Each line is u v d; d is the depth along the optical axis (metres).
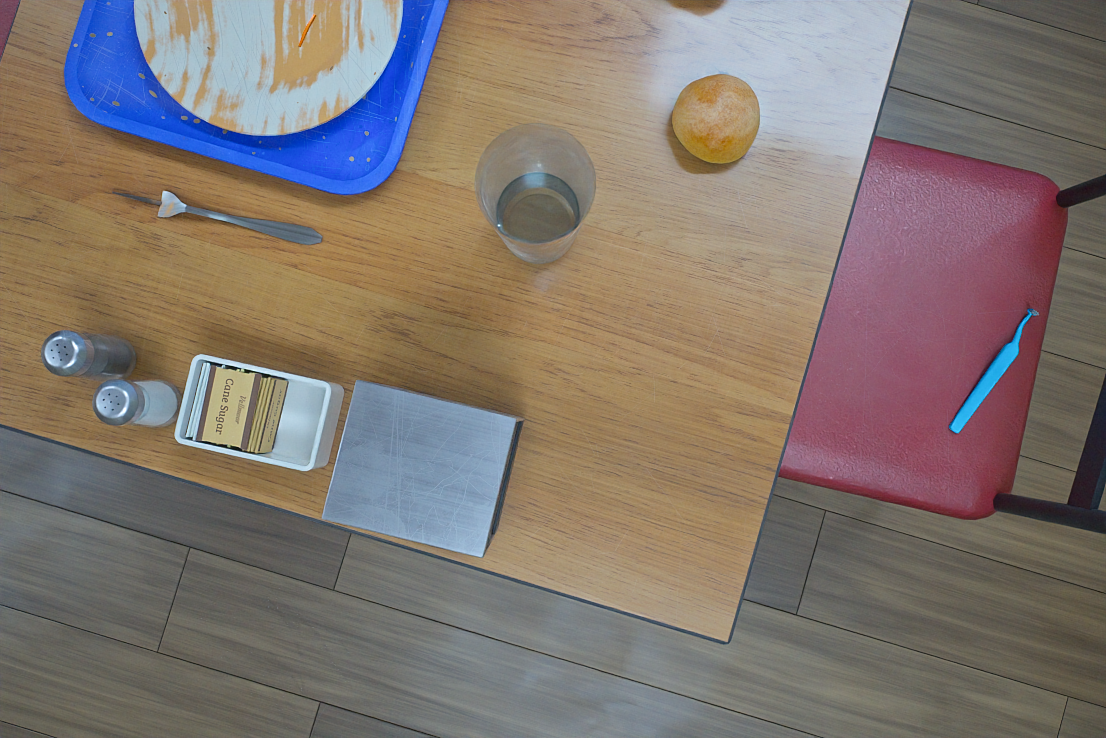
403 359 0.780
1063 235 1.060
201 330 0.781
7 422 0.778
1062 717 1.495
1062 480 1.512
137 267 0.784
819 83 0.791
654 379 0.779
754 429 0.777
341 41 0.780
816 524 1.509
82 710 1.495
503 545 0.773
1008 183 1.051
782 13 0.794
